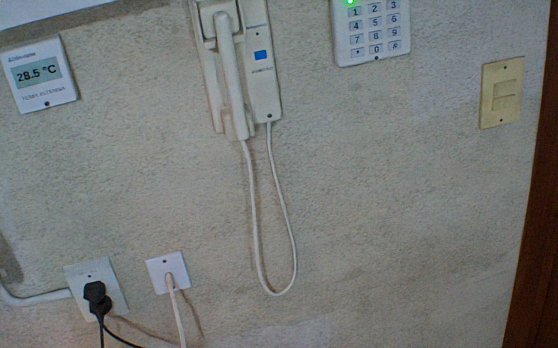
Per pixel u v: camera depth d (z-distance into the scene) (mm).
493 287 1245
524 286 1253
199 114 867
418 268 1152
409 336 1264
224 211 970
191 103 854
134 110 839
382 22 828
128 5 757
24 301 955
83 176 875
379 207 1043
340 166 976
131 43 785
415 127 969
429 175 1031
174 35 794
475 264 1189
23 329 1007
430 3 855
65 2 642
